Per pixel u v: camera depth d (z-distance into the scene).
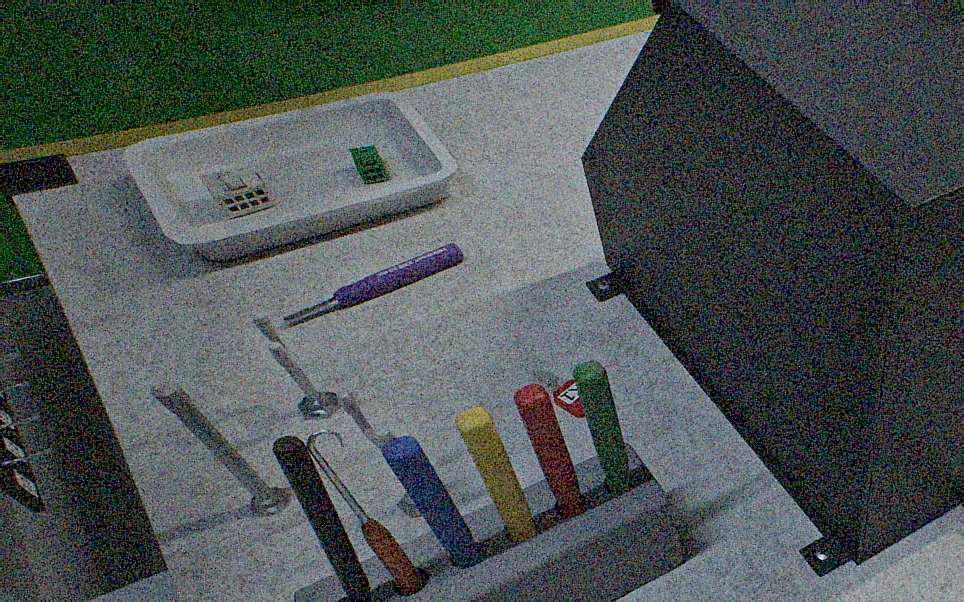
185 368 0.510
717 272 0.427
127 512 0.543
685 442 0.502
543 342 0.541
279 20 2.654
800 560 0.459
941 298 0.328
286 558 0.441
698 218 0.414
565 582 0.401
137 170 0.574
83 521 0.538
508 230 0.602
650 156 0.428
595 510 0.399
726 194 0.375
